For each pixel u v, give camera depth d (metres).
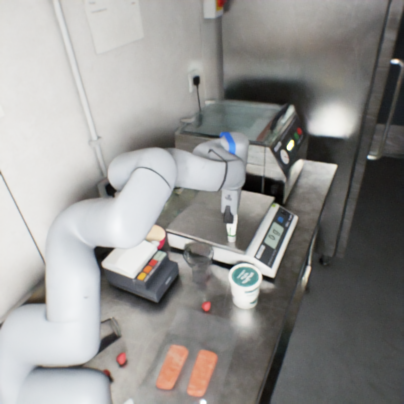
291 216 1.282
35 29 0.860
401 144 3.342
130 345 0.948
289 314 1.748
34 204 0.964
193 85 1.620
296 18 1.537
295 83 1.694
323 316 1.988
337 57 1.547
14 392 0.534
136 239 0.538
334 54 1.546
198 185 0.741
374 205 2.796
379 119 3.310
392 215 2.676
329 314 1.996
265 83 1.763
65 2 0.921
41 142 0.942
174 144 1.592
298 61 1.632
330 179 1.551
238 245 1.098
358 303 2.043
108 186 1.194
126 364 0.904
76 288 0.530
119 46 1.131
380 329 1.895
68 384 0.538
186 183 0.736
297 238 1.248
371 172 3.203
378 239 2.471
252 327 0.964
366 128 1.660
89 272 0.546
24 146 0.899
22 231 0.948
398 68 3.011
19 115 0.869
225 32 1.715
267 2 1.555
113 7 1.073
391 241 2.445
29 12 0.837
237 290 0.969
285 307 1.009
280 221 1.240
